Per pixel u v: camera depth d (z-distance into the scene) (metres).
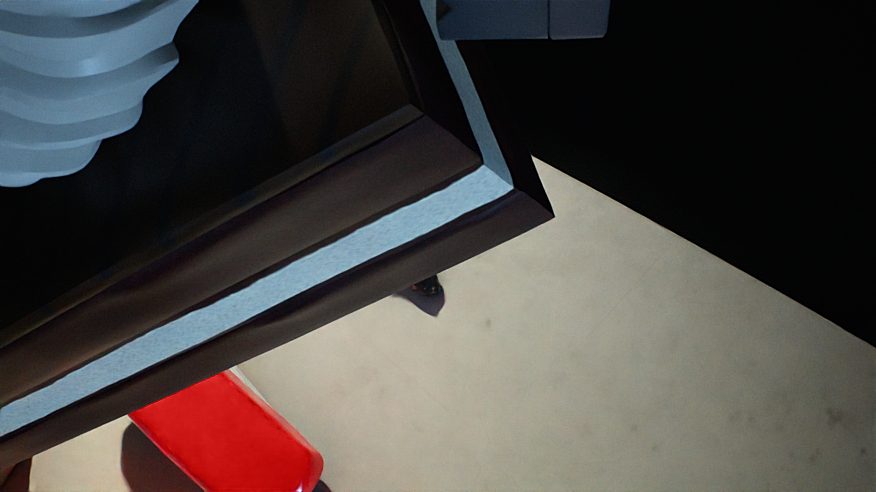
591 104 0.646
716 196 0.587
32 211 0.081
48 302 0.078
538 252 0.344
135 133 0.077
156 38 0.069
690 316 0.316
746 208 0.575
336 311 0.108
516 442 0.317
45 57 0.063
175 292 0.085
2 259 0.082
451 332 0.342
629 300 0.325
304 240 0.084
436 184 0.082
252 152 0.071
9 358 0.086
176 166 0.074
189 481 0.349
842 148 0.572
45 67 0.064
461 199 0.087
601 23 0.072
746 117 0.605
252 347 0.109
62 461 0.372
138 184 0.075
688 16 0.654
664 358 0.312
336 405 0.344
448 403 0.330
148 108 0.077
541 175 0.357
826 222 0.551
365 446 0.333
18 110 0.066
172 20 0.070
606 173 0.616
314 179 0.072
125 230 0.075
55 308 0.079
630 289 0.327
